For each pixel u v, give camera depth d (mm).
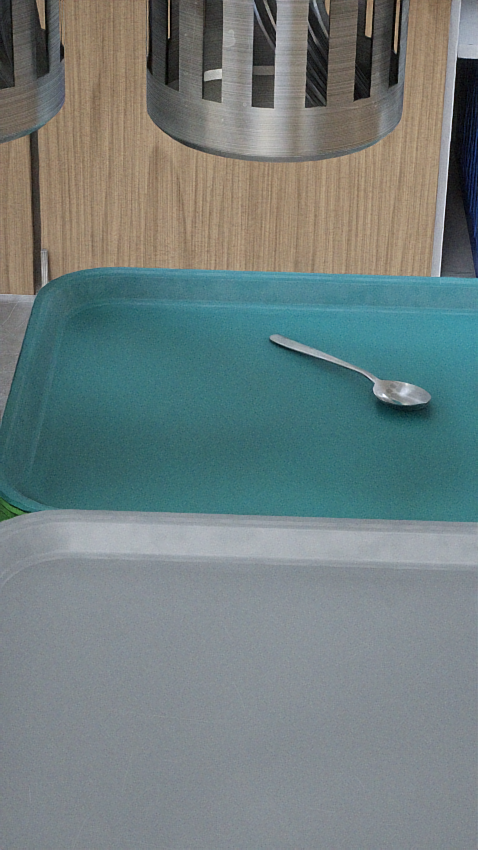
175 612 999
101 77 2413
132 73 2409
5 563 1024
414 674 958
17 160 2469
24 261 2537
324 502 1109
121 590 1015
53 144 2457
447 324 1303
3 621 989
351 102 715
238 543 1039
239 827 860
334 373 1241
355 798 879
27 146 2460
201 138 722
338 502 1109
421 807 874
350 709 934
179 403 1203
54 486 1117
